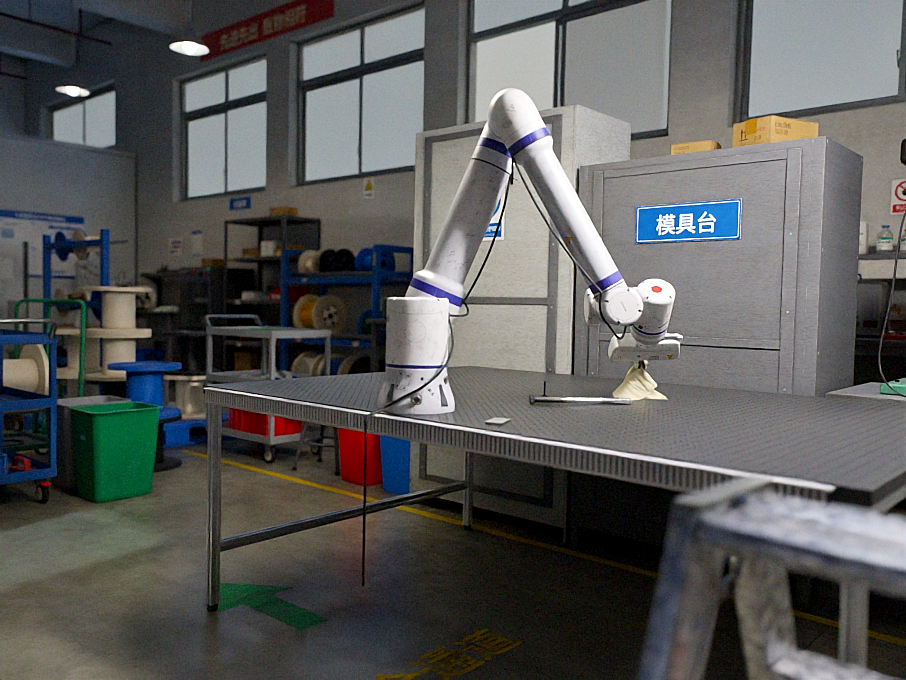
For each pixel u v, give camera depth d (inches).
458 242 82.93
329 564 115.47
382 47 289.24
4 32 414.18
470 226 82.90
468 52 260.20
